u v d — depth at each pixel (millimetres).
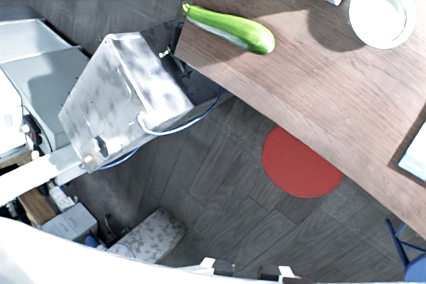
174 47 595
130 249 1708
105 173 2491
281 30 389
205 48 481
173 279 57
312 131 427
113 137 615
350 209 1185
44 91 1354
